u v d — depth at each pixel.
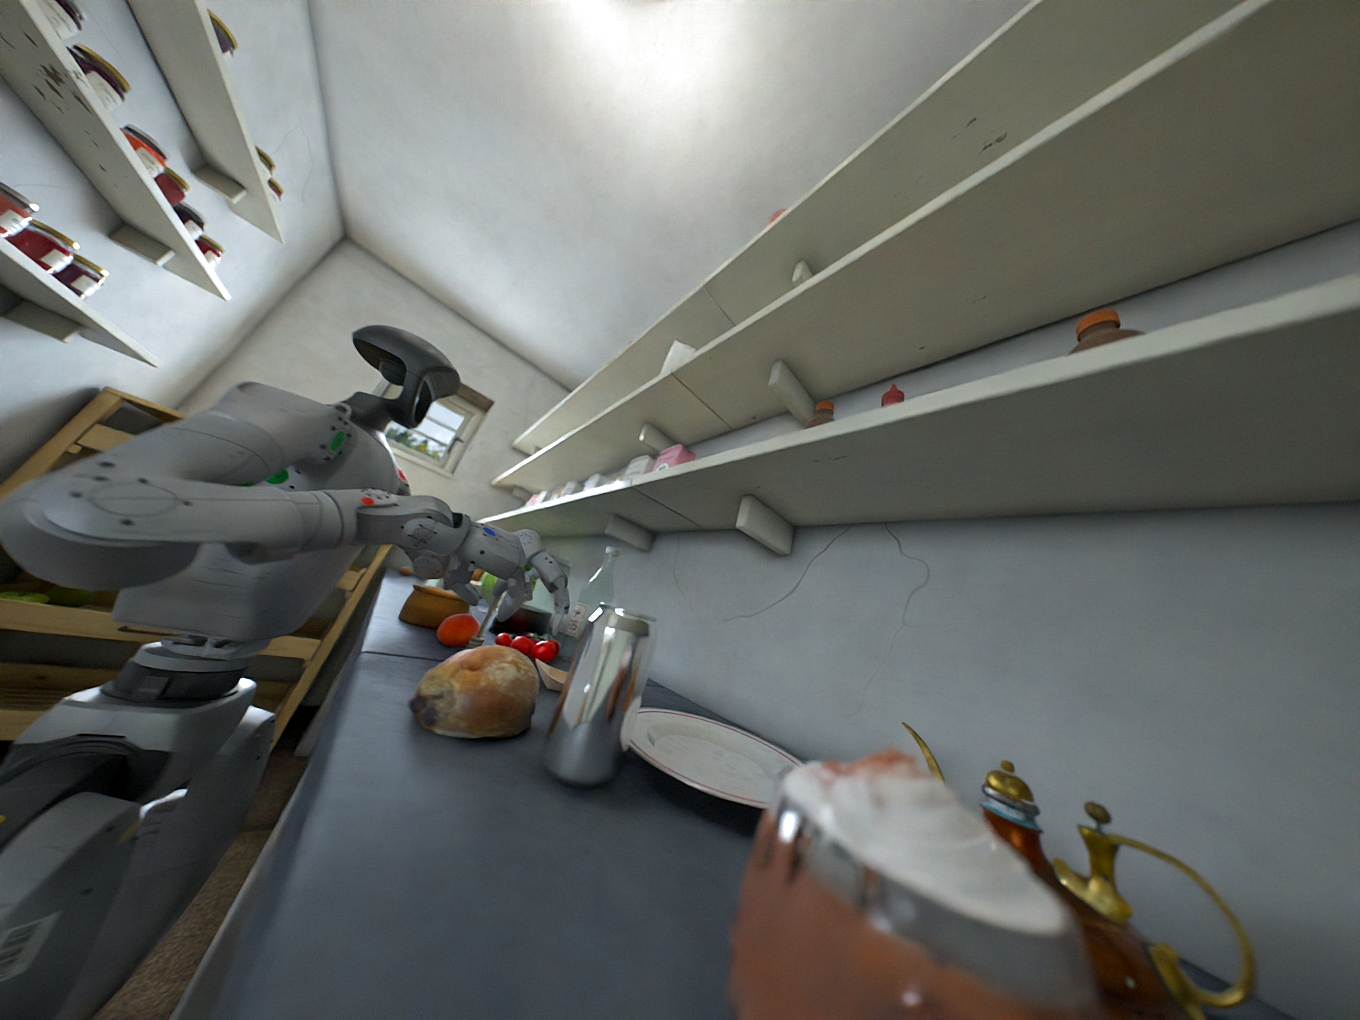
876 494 0.442
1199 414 0.230
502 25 0.947
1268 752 0.249
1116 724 0.299
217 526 0.247
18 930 0.244
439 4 0.942
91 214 0.822
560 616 0.629
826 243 0.699
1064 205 0.358
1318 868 0.223
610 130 1.096
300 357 1.630
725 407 0.820
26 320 0.793
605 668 0.251
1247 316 0.185
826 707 0.468
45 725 0.310
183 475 0.259
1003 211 0.374
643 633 0.269
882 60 0.837
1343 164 0.292
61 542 0.202
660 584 0.848
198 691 0.376
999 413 0.273
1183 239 0.358
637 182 1.209
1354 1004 0.203
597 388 1.386
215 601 0.363
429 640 0.525
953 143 0.529
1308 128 0.280
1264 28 0.248
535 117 1.115
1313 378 0.193
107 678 1.225
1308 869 0.225
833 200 0.632
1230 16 0.253
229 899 0.876
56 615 0.975
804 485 0.471
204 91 0.813
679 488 0.603
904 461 0.362
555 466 1.530
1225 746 0.261
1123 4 0.397
